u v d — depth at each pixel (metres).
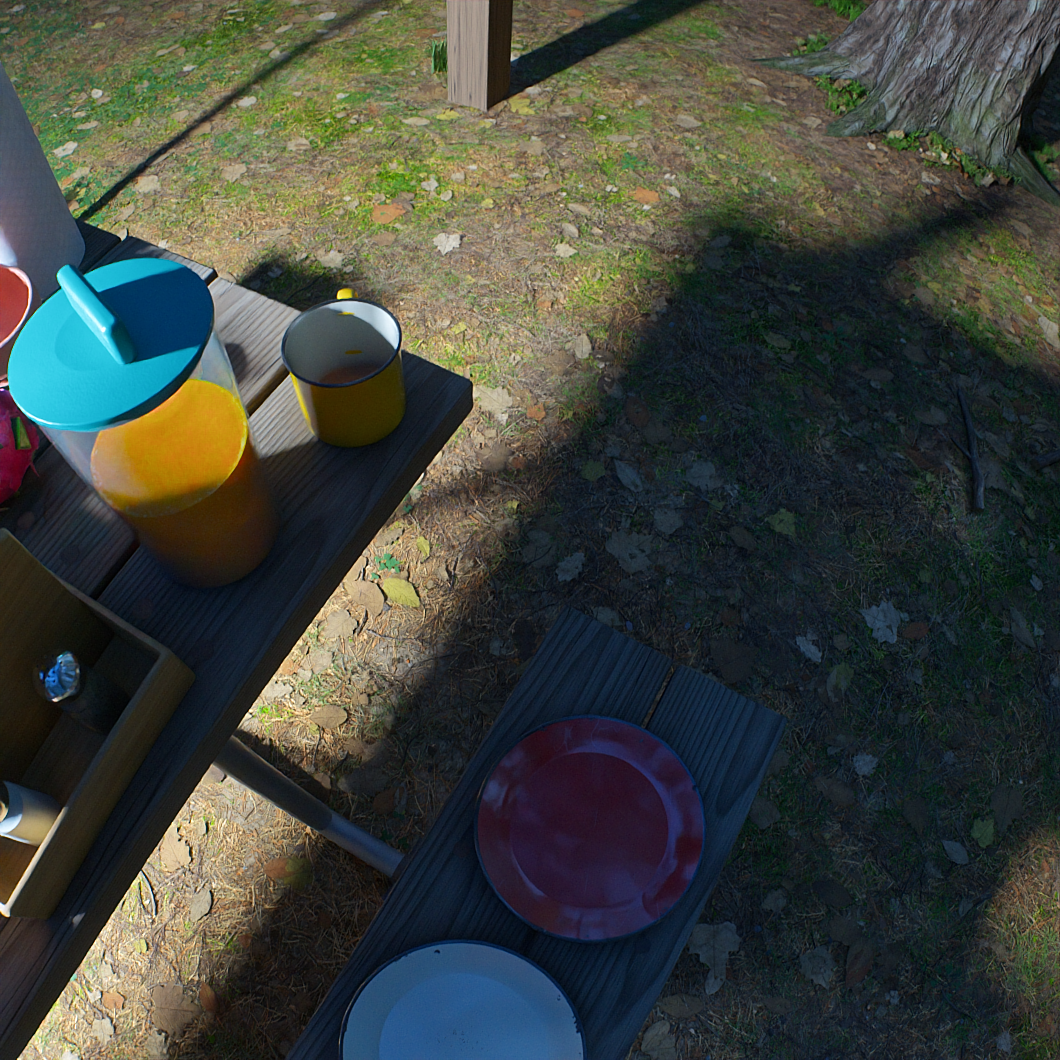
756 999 1.046
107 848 0.425
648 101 2.172
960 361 1.720
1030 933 1.092
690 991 1.050
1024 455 1.594
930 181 2.111
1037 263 1.970
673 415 1.564
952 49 1.944
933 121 2.194
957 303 1.827
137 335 0.349
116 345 0.327
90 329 0.350
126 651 0.484
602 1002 0.669
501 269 1.741
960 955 1.078
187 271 0.377
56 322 0.353
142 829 0.436
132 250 0.681
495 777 0.746
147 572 0.519
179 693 0.469
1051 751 1.257
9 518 0.531
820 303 1.767
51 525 0.531
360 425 0.554
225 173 1.891
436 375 0.618
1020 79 1.931
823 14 2.716
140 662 0.481
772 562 1.414
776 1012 1.033
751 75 2.331
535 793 0.757
